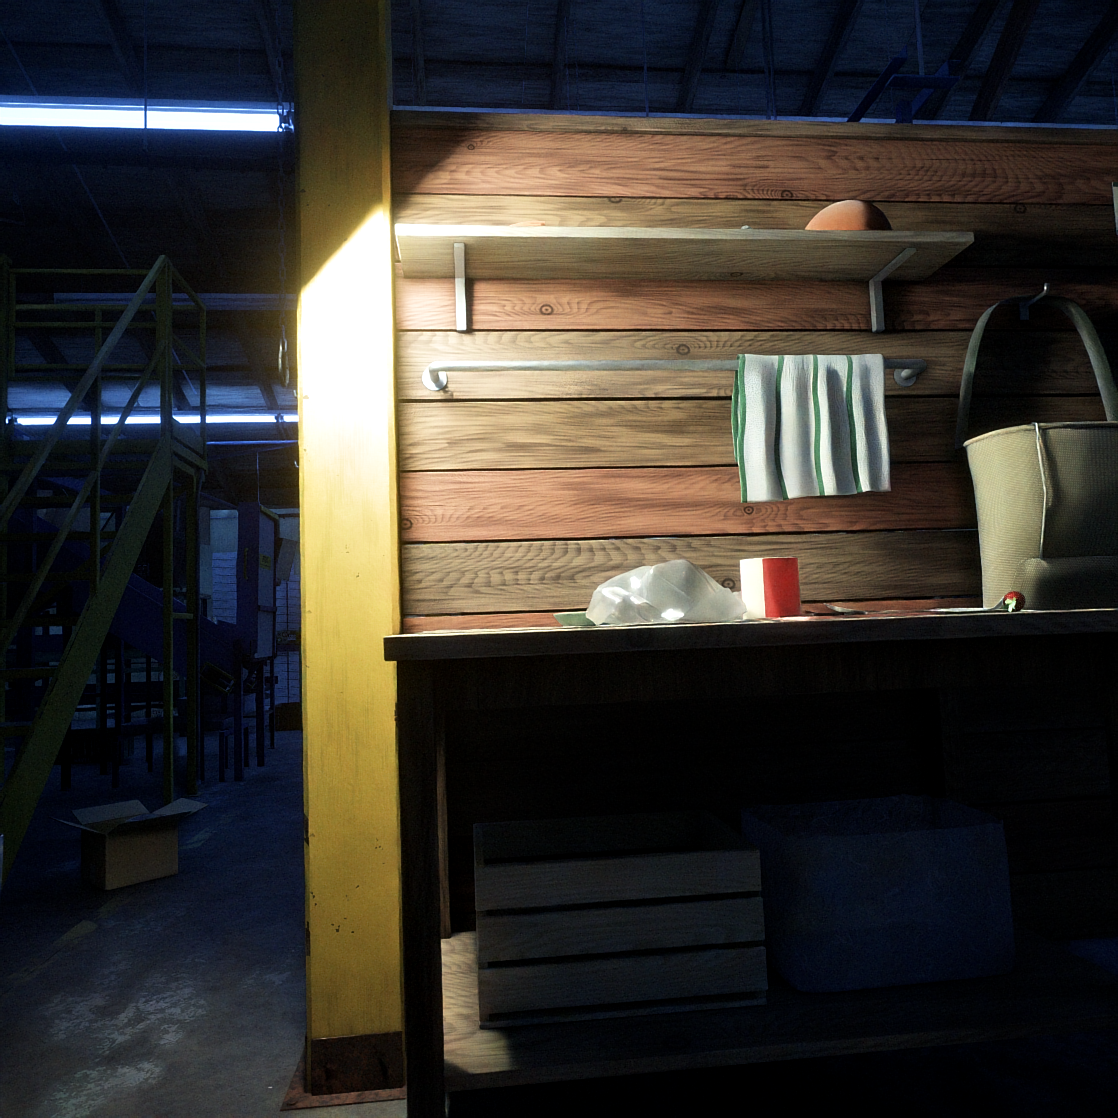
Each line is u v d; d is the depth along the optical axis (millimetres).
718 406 1859
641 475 1828
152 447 4409
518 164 1857
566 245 1683
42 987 2145
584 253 1722
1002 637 1301
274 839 3624
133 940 2459
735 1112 1487
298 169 1733
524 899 1293
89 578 3571
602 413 1831
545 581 1788
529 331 1843
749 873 1332
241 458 9508
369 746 1651
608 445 1826
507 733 1754
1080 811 1869
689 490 1837
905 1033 1217
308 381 1697
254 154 5788
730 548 1835
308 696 1647
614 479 1822
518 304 1831
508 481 1798
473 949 1597
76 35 4994
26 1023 1943
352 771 1644
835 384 1785
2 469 4106
